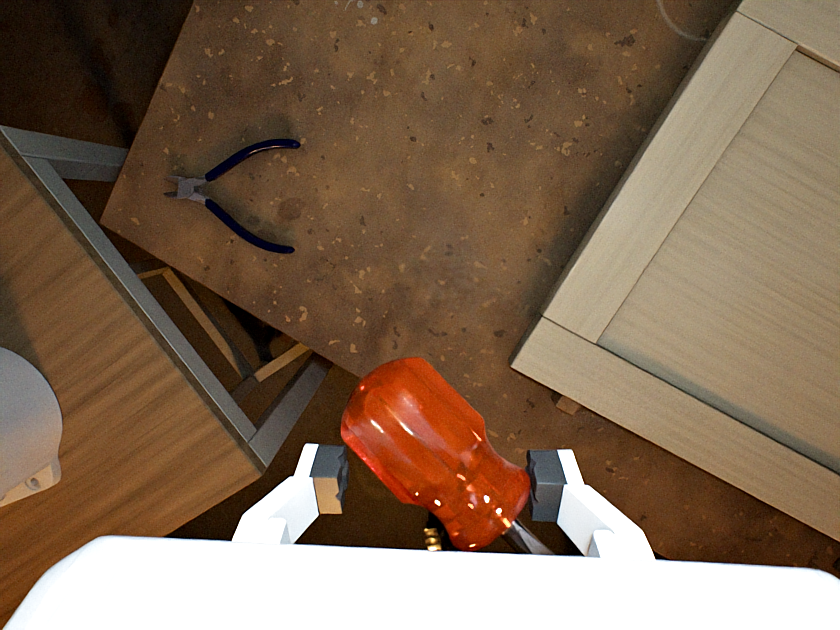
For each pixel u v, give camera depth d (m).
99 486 0.479
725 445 0.393
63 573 0.118
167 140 0.417
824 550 0.446
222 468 0.462
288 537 0.140
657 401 0.390
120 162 0.569
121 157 0.578
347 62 0.390
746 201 0.357
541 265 0.412
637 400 0.391
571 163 0.392
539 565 0.115
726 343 0.381
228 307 1.346
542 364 0.392
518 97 0.385
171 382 0.447
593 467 0.448
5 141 0.421
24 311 0.444
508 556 0.118
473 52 0.380
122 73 1.233
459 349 0.434
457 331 0.431
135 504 0.480
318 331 0.443
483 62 0.381
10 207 0.423
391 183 0.408
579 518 0.143
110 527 0.489
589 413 0.437
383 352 0.441
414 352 0.439
